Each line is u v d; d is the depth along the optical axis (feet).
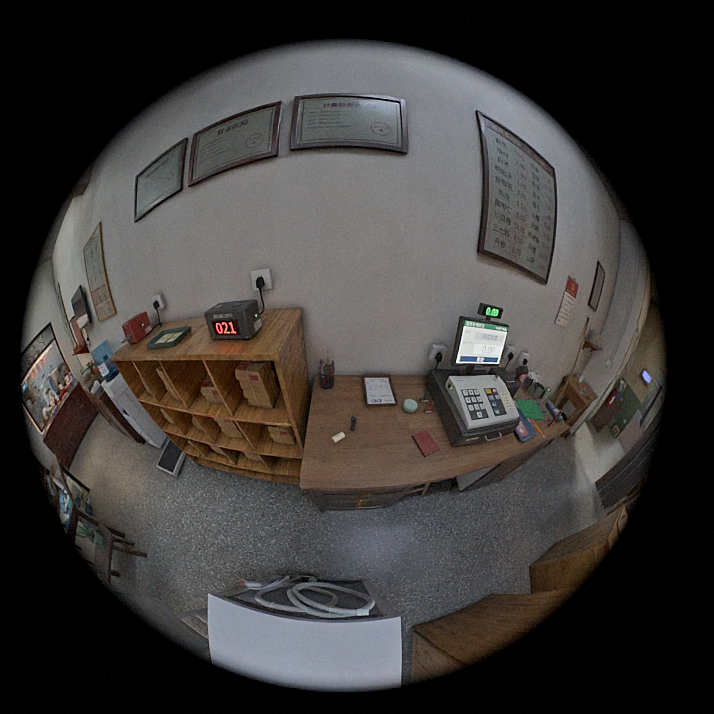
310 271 2.275
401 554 2.681
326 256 2.157
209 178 1.221
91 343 2.480
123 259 1.496
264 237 1.943
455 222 1.751
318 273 2.295
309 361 3.172
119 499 1.821
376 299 2.522
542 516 2.105
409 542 2.912
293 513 3.563
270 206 1.688
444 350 2.895
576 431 3.993
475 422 1.941
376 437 2.324
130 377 2.100
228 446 2.947
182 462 3.991
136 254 1.569
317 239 2.014
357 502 2.608
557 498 2.251
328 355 2.948
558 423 2.019
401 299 2.511
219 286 2.295
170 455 3.873
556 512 1.872
